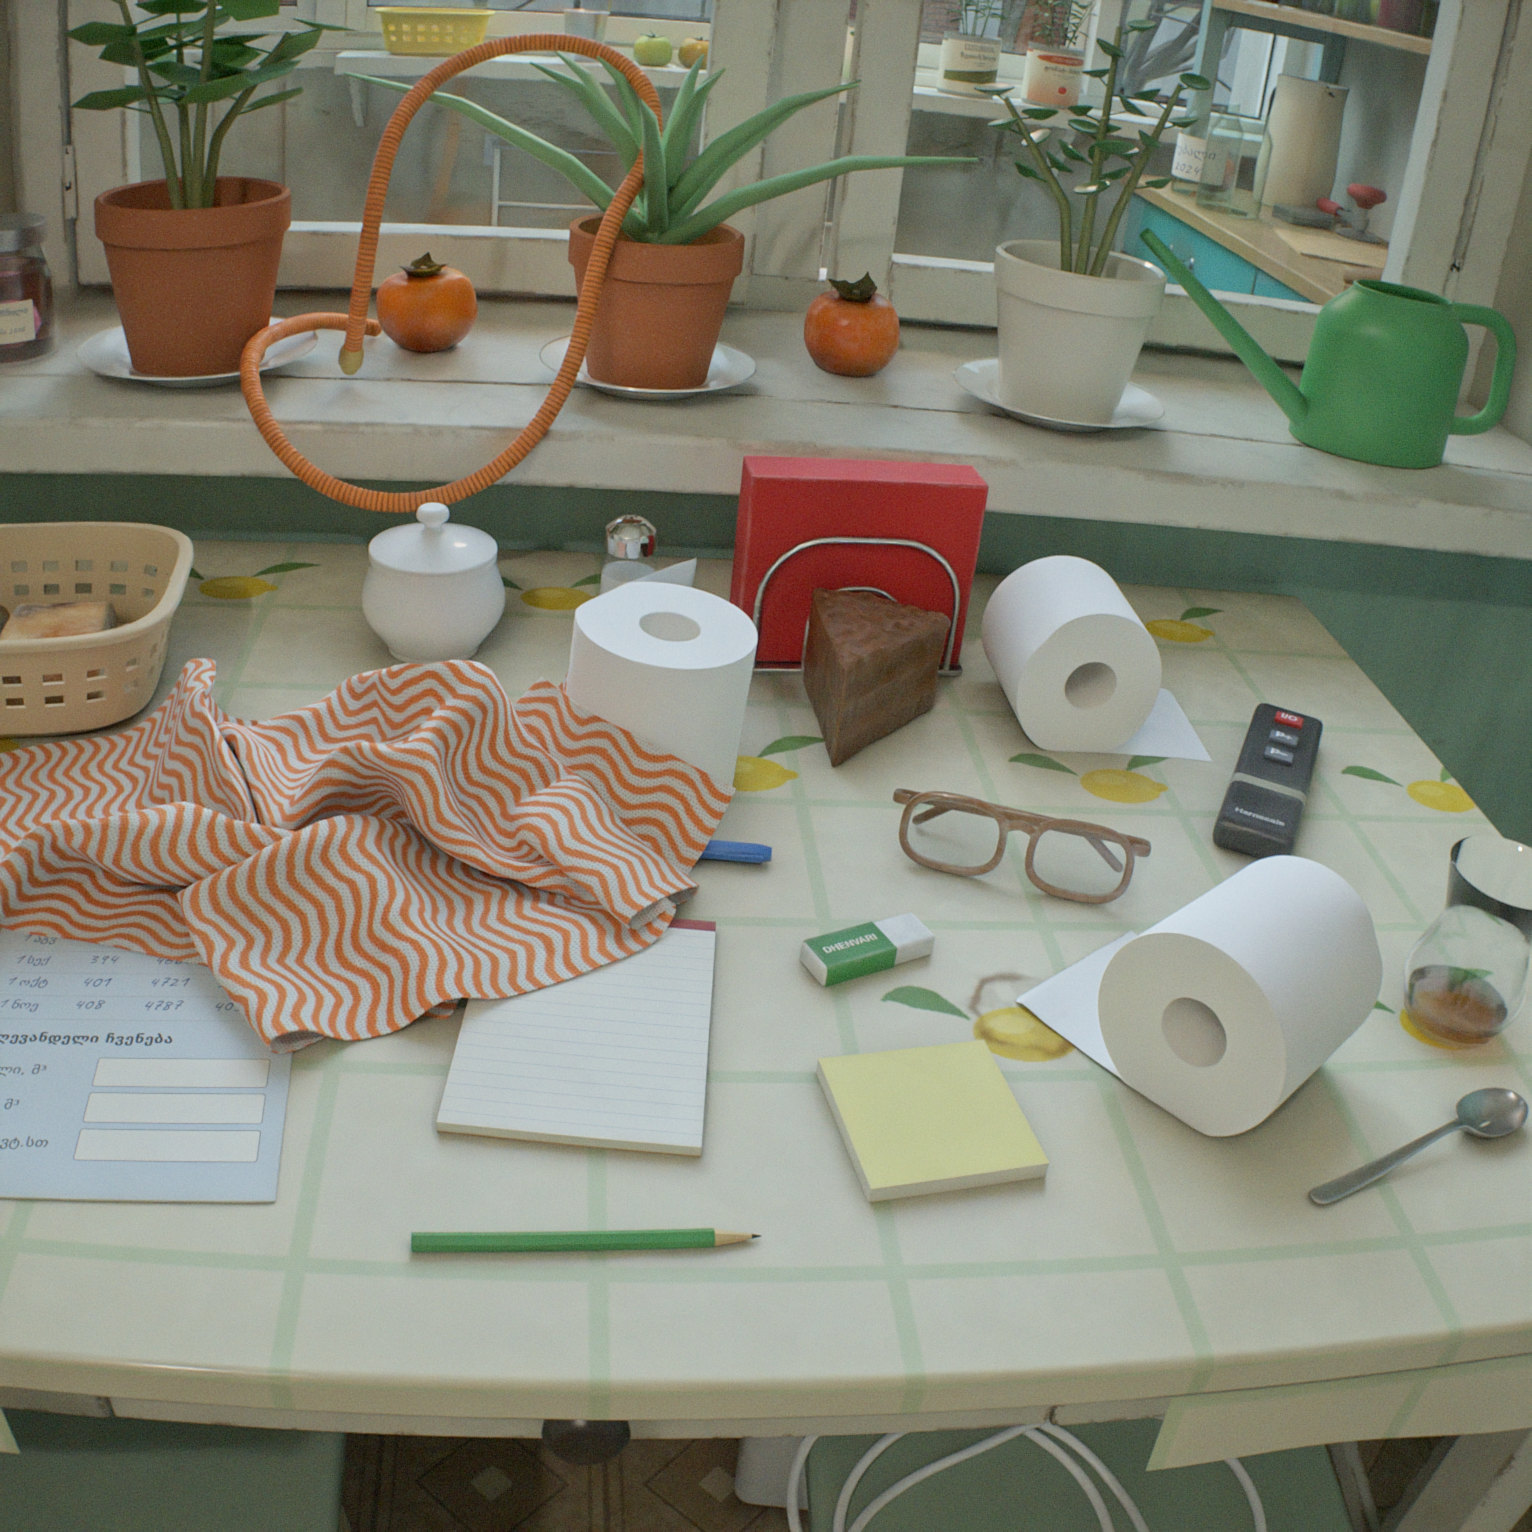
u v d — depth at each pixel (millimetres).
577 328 929
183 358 947
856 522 902
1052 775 865
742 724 795
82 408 914
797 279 1246
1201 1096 611
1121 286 973
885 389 1084
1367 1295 543
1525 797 1294
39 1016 602
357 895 660
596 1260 532
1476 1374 542
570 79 890
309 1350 481
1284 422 1140
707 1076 623
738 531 922
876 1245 551
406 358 1049
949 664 958
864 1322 519
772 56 1144
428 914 670
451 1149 571
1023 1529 766
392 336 1052
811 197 1209
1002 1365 506
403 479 945
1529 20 1111
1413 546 1036
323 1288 505
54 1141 543
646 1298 519
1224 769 892
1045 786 854
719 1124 600
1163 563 1136
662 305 961
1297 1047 578
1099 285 970
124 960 641
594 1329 505
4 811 722
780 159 1190
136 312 929
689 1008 651
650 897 691
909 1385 499
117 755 782
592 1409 490
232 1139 559
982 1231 562
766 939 708
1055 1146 605
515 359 1066
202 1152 550
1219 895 625
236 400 945
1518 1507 699
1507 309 1226
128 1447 744
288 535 1058
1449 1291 546
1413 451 1069
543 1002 644
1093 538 1120
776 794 819
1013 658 875
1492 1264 559
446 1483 1206
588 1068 612
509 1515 1186
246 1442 761
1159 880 782
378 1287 509
